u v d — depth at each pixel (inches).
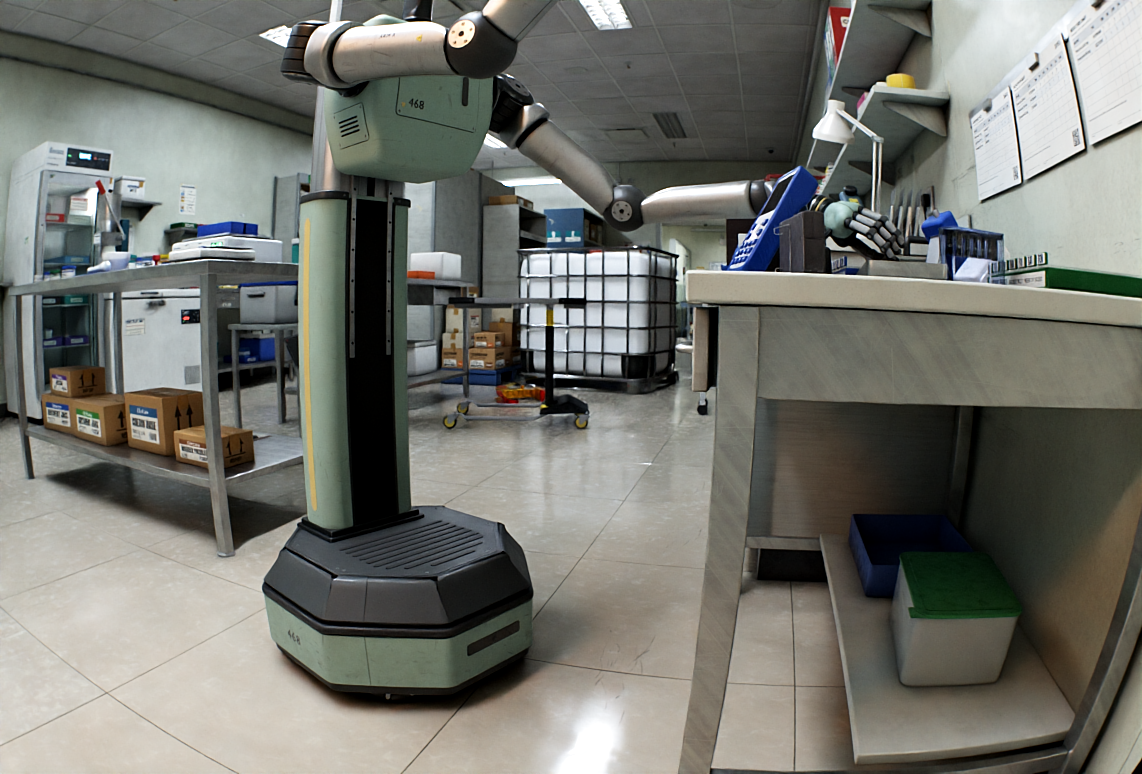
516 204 262.21
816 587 60.88
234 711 37.77
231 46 174.59
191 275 64.89
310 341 47.99
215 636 48.31
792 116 259.29
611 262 210.96
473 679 43.25
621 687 45.10
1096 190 26.83
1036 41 31.16
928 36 57.59
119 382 106.79
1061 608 28.79
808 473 61.79
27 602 45.29
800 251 22.89
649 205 50.94
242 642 48.13
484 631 43.47
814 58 174.82
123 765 28.11
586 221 348.26
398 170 45.38
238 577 61.58
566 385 232.19
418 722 39.85
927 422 57.31
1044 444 36.05
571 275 216.27
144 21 140.99
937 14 53.62
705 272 23.35
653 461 119.31
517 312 251.19
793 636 51.13
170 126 191.55
